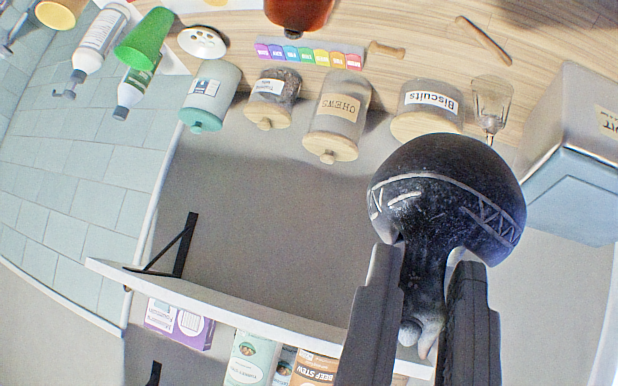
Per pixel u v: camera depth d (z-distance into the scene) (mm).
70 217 810
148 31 456
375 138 709
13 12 725
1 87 855
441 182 130
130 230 765
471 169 130
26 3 764
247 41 562
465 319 116
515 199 131
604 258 586
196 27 520
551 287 605
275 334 474
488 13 338
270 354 523
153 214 764
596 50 291
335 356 457
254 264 712
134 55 508
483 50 416
